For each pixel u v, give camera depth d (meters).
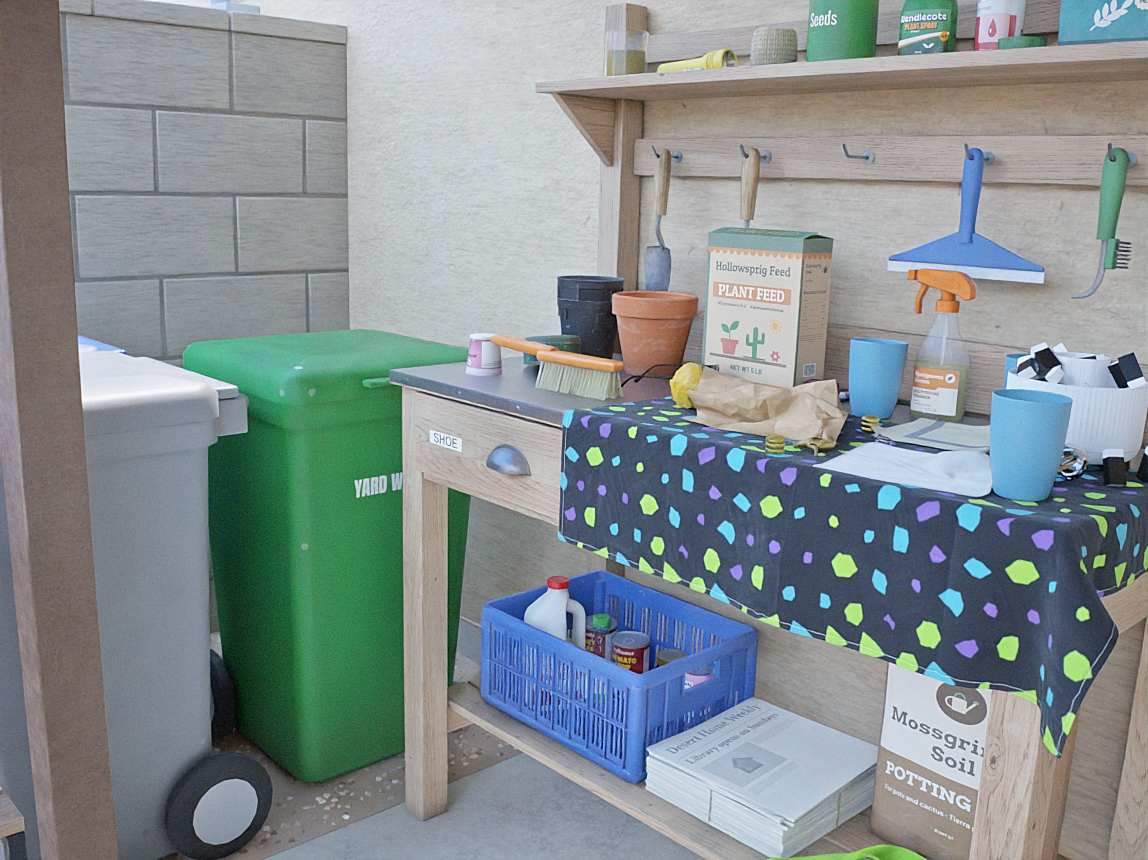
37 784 1.630
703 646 2.085
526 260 2.504
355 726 2.234
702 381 1.620
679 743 1.817
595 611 2.275
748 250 1.799
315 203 2.953
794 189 1.948
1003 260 1.603
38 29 1.390
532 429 1.694
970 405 1.720
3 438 1.518
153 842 1.915
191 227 2.730
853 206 1.865
